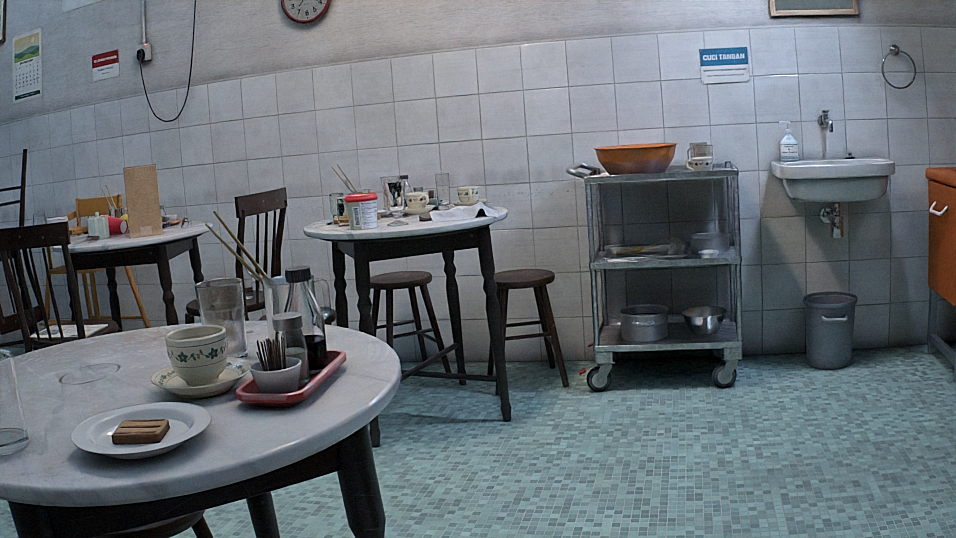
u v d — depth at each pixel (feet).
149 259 10.115
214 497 2.934
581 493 7.493
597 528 6.757
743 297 11.214
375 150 12.128
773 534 6.216
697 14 10.816
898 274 10.641
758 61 10.701
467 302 12.144
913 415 8.193
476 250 11.998
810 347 10.406
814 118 10.633
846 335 10.132
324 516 7.317
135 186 10.045
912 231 10.510
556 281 11.795
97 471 2.391
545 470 8.107
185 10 12.566
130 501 2.309
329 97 12.175
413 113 11.915
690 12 10.834
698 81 10.935
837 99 10.517
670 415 9.314
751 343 11.277
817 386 9.654
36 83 13.542
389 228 8.794
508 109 11.592
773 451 7.911
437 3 11.614
